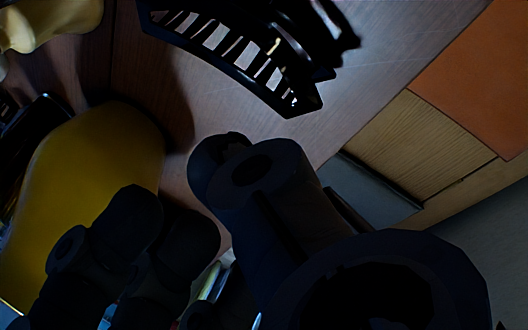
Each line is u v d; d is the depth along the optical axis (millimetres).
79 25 229
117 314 86
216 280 3241
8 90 396
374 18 166
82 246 75
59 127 266
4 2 99
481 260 595
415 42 166
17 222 233
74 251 74
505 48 383
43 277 227
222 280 2988
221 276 3114
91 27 238
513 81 412
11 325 65
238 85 240
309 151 263
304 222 50
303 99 180
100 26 244
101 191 249
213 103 264
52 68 313
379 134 638
